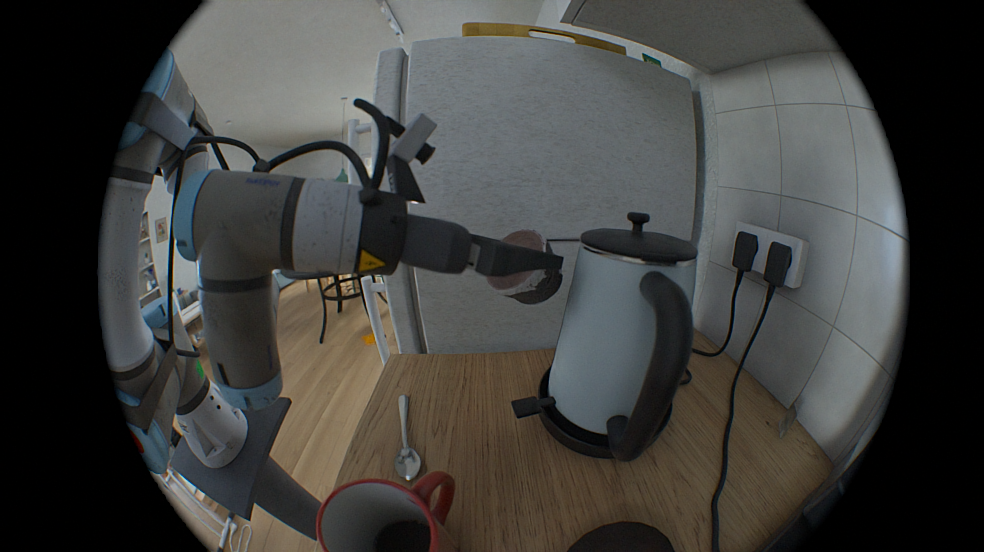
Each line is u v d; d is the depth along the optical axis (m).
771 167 0.206
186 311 1.053
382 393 0.301
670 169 0.363
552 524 0.140
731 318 0.291
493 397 0.309
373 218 0.136
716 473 0.139
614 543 0.099
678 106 0.322
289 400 0.249
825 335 0.120
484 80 0.301
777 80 0.121
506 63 0.293
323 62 1.415
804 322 0.164
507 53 0.286
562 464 0.206
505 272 0.147
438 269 0.143
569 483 0.182
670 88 0.309
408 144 0.145
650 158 0.355
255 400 0.095
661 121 0.333
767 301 0.214
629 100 0.320
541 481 0.188
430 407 0.286
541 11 1.172
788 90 0.110
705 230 0.401
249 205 0.084
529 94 0.313
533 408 0.242
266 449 0.155
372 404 0.279
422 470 0.196
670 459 0.182
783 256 0.180
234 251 0.083
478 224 0.374
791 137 0.146
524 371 0.359
